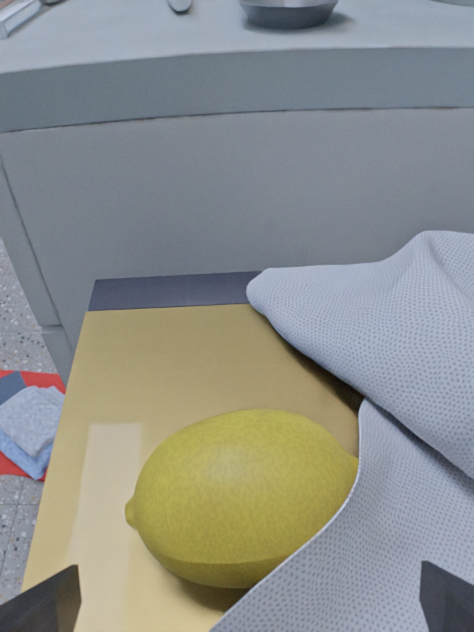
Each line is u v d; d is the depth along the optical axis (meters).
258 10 0.262
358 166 0.291
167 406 0.216
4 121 0.266
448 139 0.279
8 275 1.553
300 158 0.288
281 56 0.248
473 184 0.300
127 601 0.159
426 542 0.160
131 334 0.247
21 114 0.264
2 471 1.061
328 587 0.137
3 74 0.249
